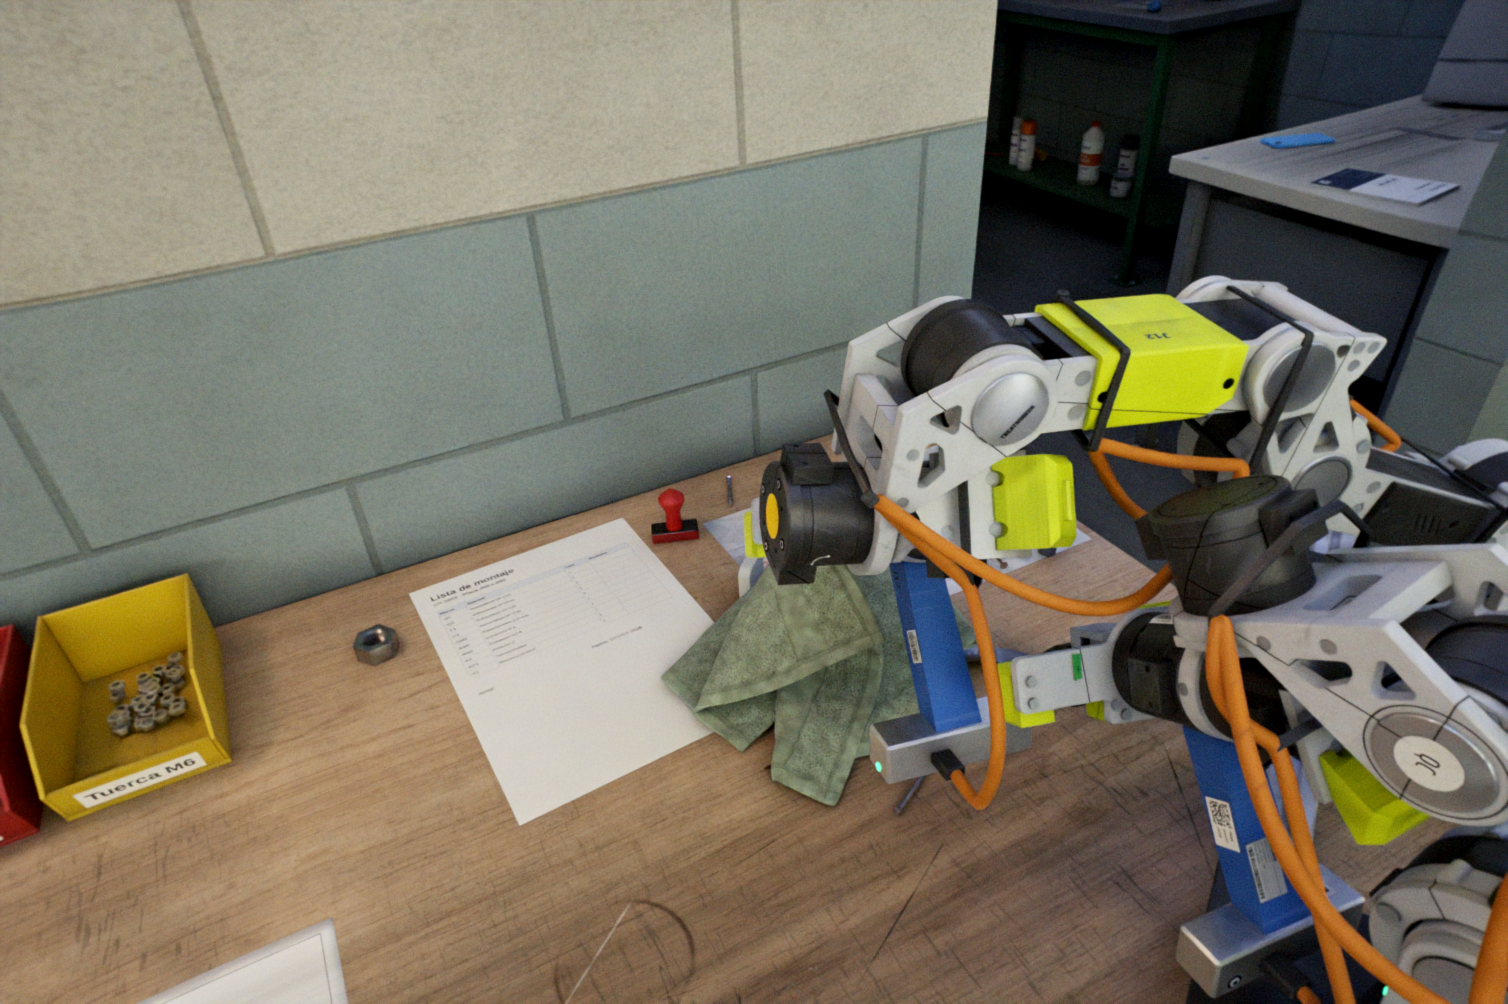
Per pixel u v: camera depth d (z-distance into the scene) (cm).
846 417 50.9
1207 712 44.2
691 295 91.3
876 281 100.6
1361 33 320.1
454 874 63.1
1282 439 49.7
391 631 80.9
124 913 62.1
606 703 74.8
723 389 98.2
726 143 85.6
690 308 91.9
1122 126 413.4
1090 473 260.7
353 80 70.2
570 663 78.7
